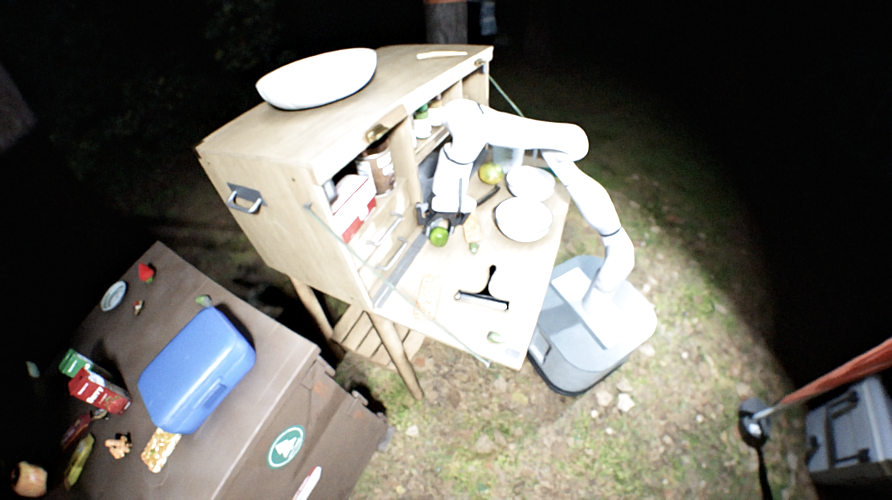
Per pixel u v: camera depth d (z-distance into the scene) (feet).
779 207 6.090
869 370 1.331
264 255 2.535
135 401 1.285
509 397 3.885
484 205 2.984
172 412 1.061
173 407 1.073
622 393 3.712
